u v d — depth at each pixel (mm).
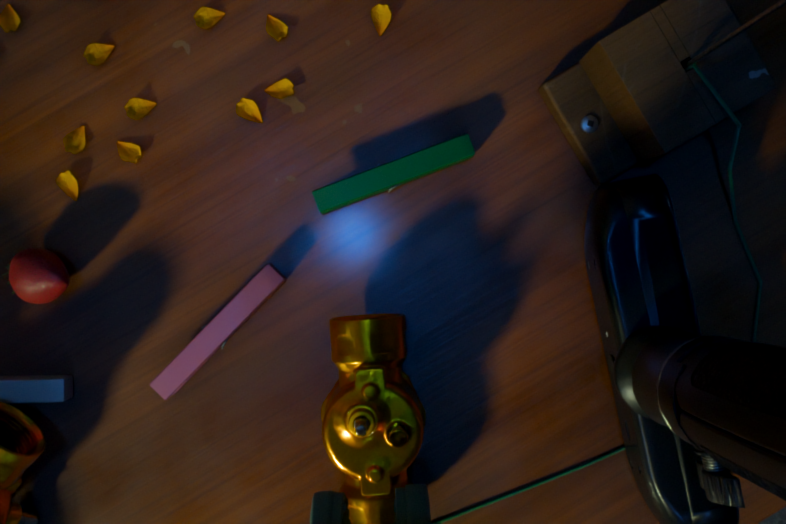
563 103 346
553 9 358
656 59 315
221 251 354
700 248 360
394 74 357
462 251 357
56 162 353
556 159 358
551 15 358
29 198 352
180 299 354
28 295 332
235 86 355
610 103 339
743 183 360
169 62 354
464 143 344
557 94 346
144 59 354
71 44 353
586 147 346
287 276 355
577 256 358
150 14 354
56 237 353
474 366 357
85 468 353
